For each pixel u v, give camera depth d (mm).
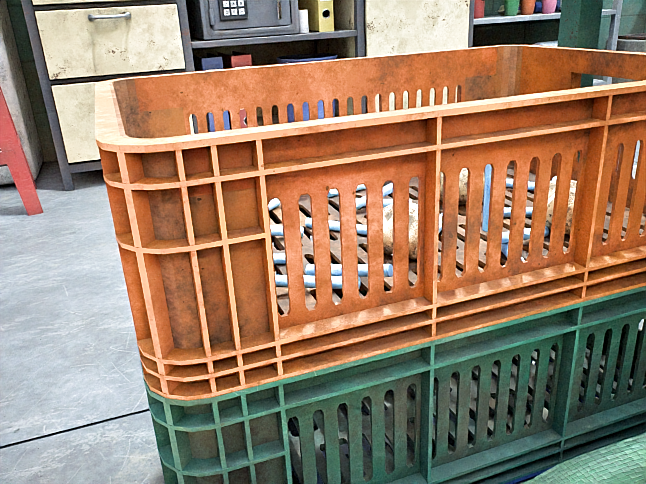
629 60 578
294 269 363
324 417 413
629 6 3132
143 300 363
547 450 498
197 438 385
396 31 2172
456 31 2257
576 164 670
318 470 505
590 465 418
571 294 451
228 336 364
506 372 462
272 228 571
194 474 381
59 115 1877
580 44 752
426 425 439
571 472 414
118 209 338
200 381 369
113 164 329
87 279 1313
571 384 475
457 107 350
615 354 501
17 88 2010
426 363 417
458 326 416
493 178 392
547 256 436
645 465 415
